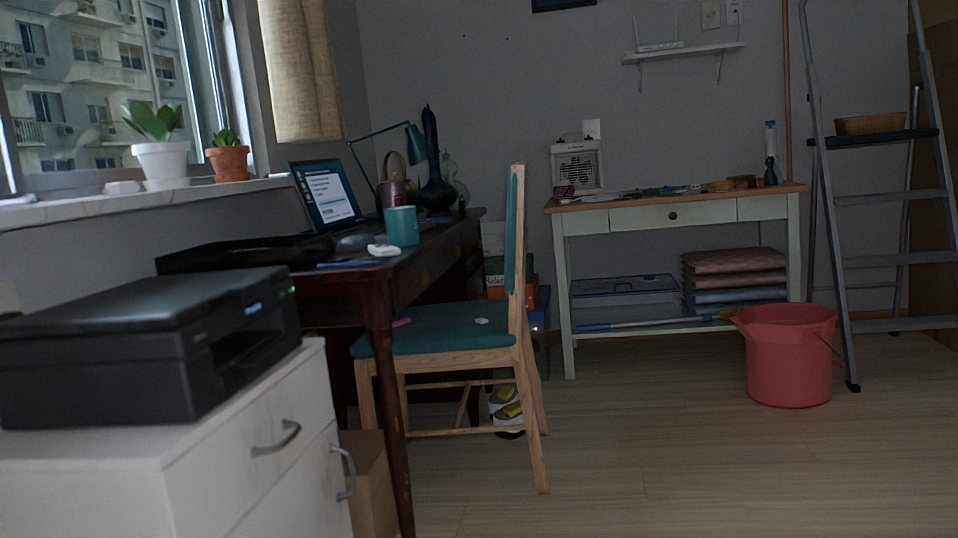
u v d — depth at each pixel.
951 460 1.823
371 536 1.591
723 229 3.090
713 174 3.051
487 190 3.225
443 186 2.233
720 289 2.760
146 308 0.978
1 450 0.928
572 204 2.666
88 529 0.888
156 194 1.334
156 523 0.869
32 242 1.244
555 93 3.091
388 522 1.695
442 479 2.033
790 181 2.680
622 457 2.052
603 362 2.951
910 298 2.978
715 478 1.868
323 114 1.914
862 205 2.977
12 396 0.973
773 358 2.253
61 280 1.306
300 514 1.223
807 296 2.879
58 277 1.300
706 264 2.721
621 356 3.007
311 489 1.275
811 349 2.212
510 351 1.810
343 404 2.427
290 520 1.183
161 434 0.928
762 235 2.974
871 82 2.878
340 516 1.399
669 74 2.999
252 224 2.058
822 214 3.011
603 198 2.675
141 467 0.856
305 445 1.264
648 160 3.083
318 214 1.827
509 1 3.045
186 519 0.896
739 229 3.079
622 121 3.069
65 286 1.315
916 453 1.882
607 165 3.116
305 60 1.817
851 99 2.903
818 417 2.179
